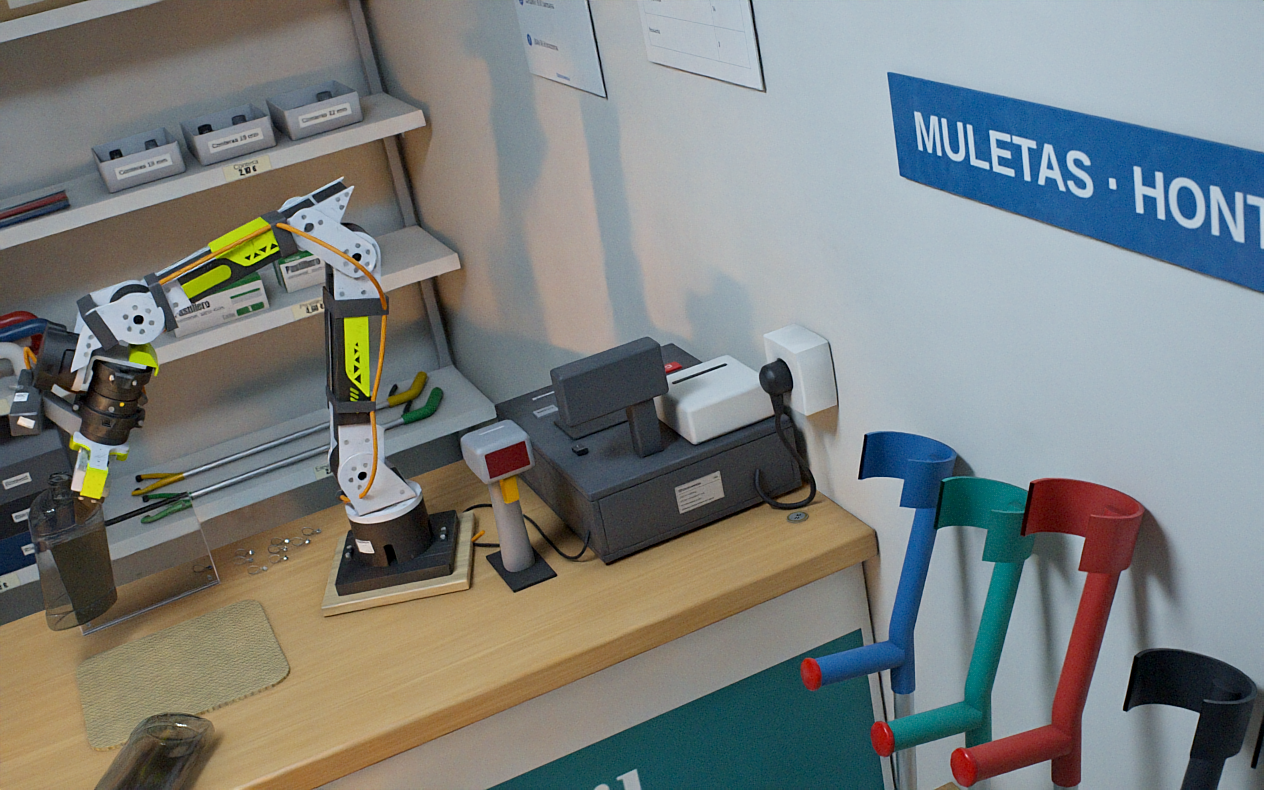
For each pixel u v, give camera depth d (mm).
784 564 1724
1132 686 1219
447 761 1667
